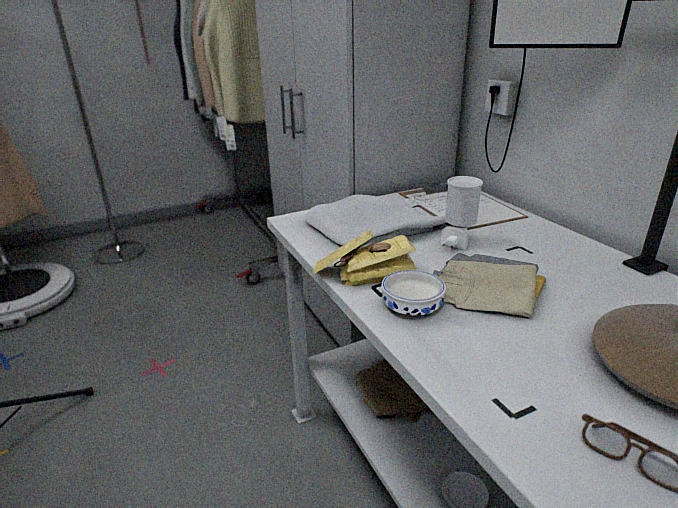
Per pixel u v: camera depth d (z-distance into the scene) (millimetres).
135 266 2654
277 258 2441
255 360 1910
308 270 1104
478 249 1131
